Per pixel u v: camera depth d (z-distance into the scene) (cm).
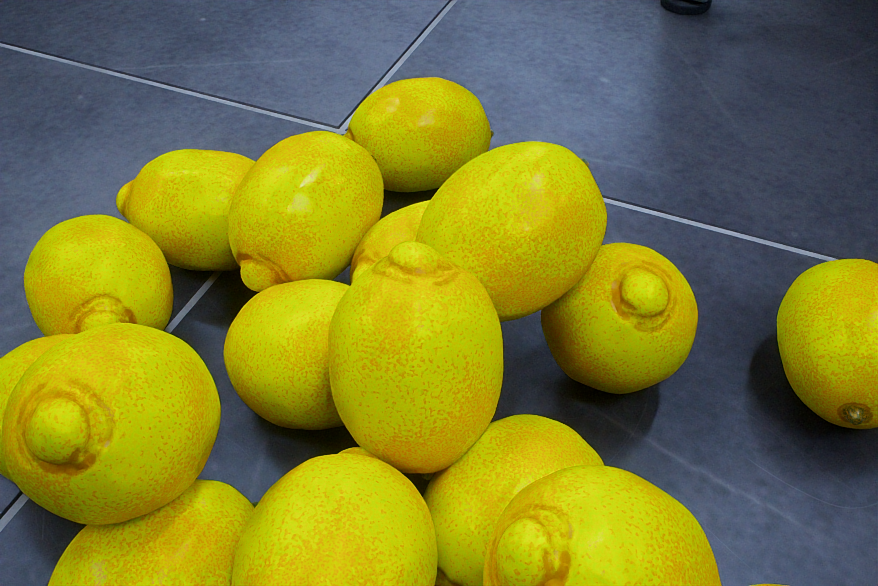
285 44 70.5
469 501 33.4
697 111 63.6
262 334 39.4
